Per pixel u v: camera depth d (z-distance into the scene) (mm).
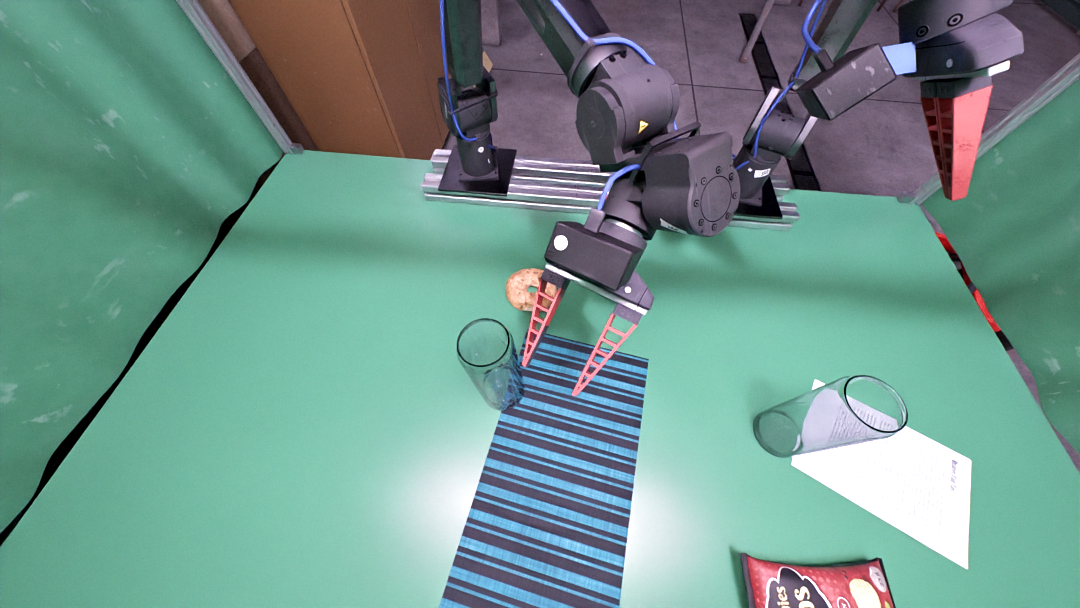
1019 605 421
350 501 468
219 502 467
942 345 589
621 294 338
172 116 589
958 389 551
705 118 2252
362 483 479
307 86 1331
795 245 694
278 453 497
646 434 514
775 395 544
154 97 561
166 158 600
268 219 716
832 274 659
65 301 490
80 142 485
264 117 746
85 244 505
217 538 447
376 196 752
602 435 511
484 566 433
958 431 520
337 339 585
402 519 459
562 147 2097
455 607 414
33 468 474
